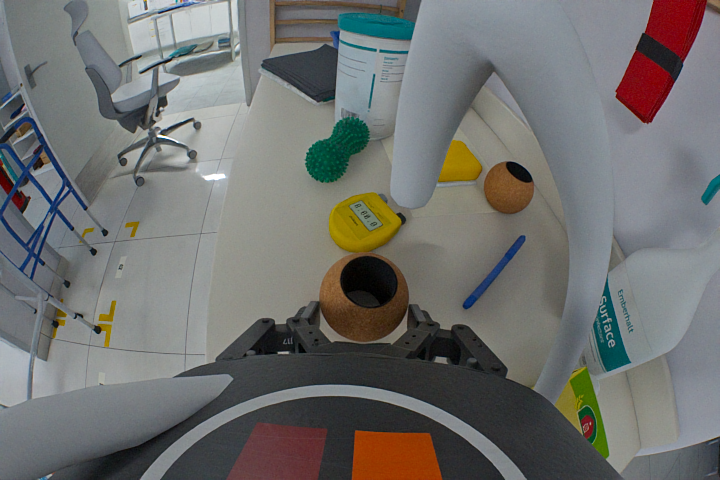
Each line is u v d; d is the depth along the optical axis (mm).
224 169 1462
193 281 1032
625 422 158
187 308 957
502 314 239
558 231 324
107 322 820
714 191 72
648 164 184
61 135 787
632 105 156
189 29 3048
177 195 1304
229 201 281
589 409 127
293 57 522
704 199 82
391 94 321
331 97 424
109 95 859
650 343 118
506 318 237
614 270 181
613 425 159
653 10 74
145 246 1085
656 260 129
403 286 187
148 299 938
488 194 314
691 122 107
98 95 844
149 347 820
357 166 340
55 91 629
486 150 416
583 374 145
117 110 970
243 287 225
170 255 1084
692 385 96
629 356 137
